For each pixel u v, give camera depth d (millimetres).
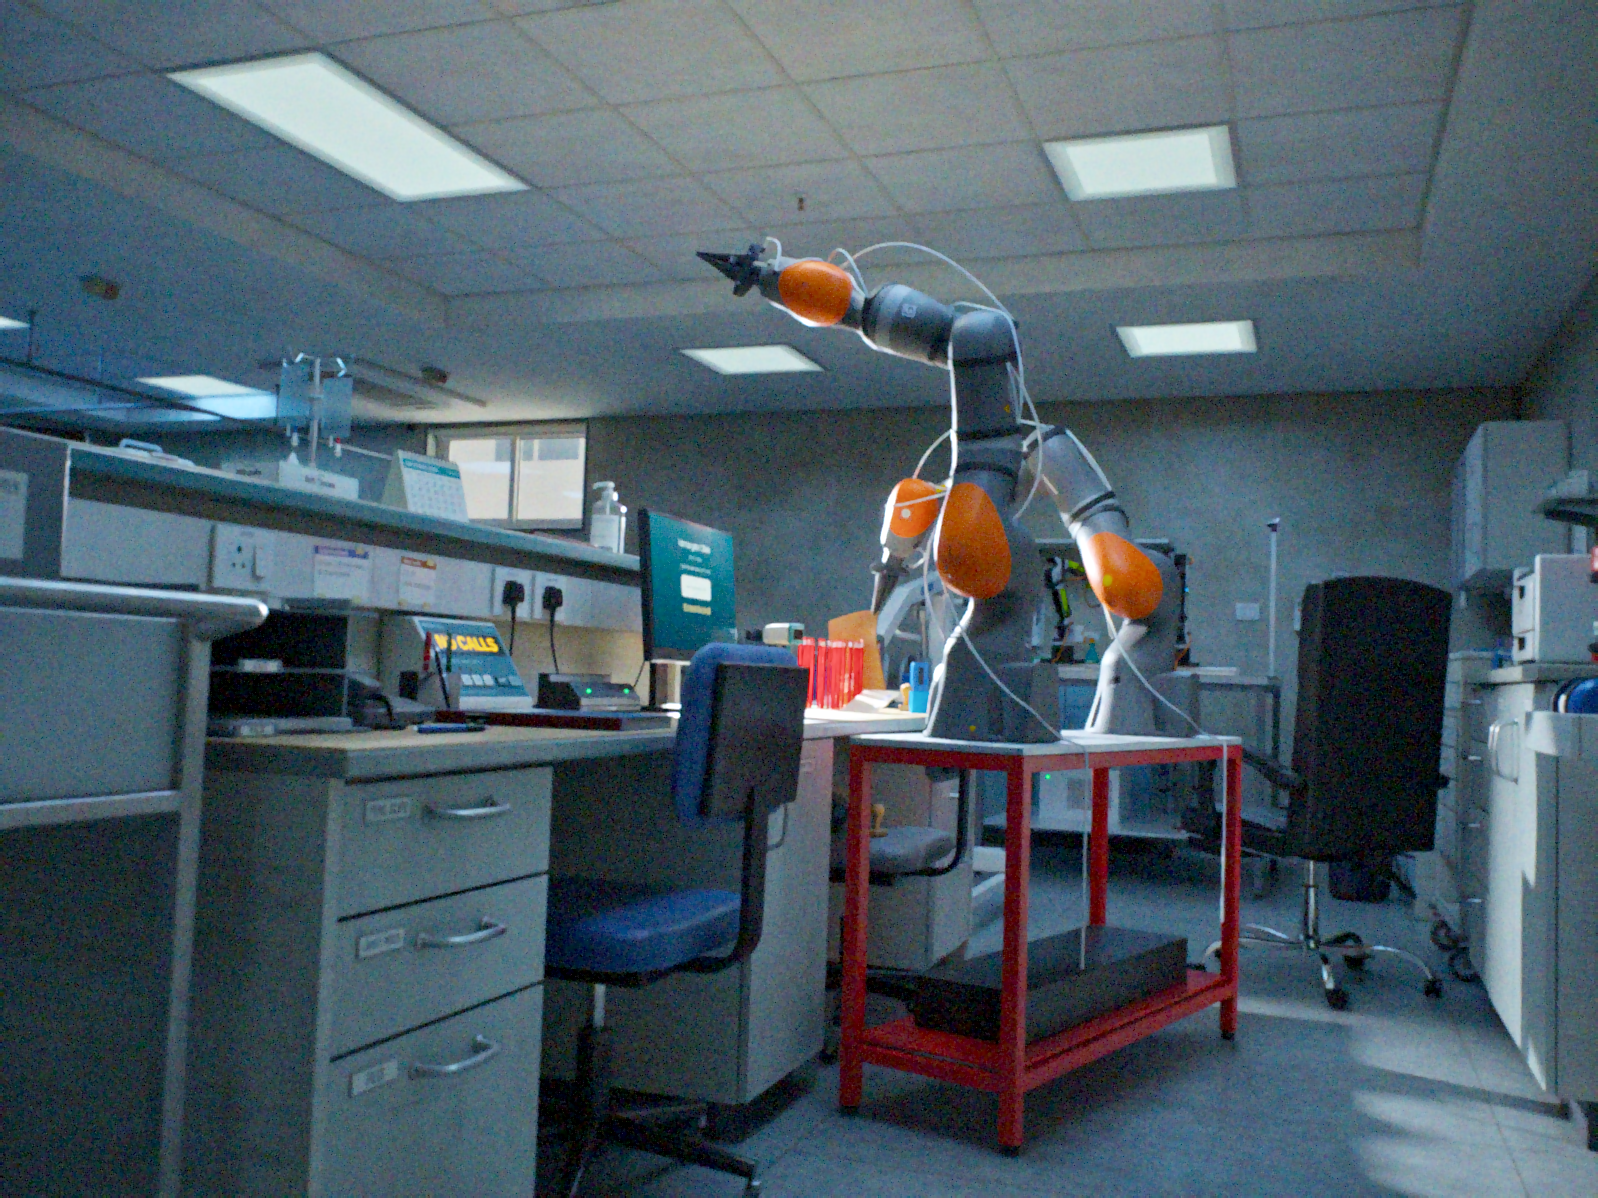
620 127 4504
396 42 3944
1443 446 7153
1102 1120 2707
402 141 4683
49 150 4567
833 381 7520
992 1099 2819
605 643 3151
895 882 3224
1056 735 2678
